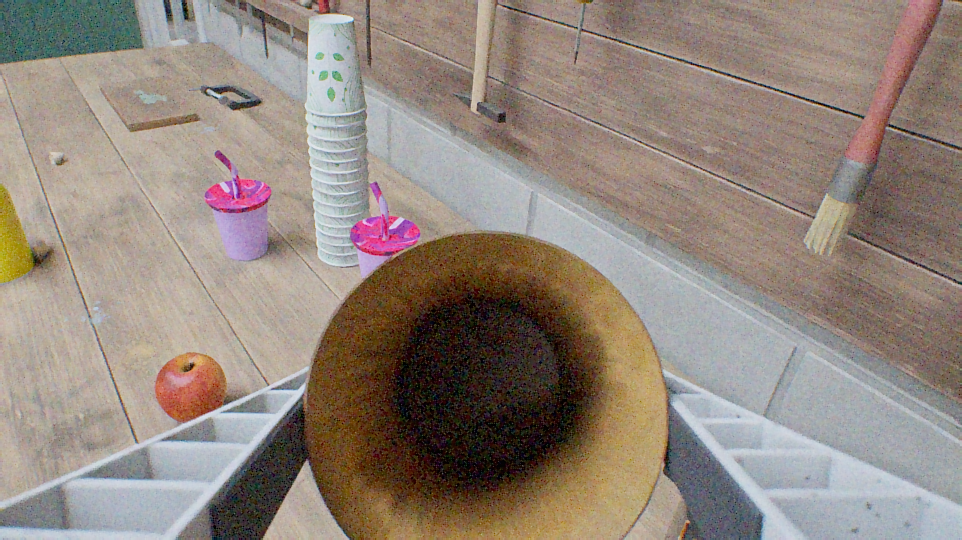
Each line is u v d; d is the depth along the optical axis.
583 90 0.716
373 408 0.174
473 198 1.000
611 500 0.129
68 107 1.361
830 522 0.088
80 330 0.745
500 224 0.961
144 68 1.624
